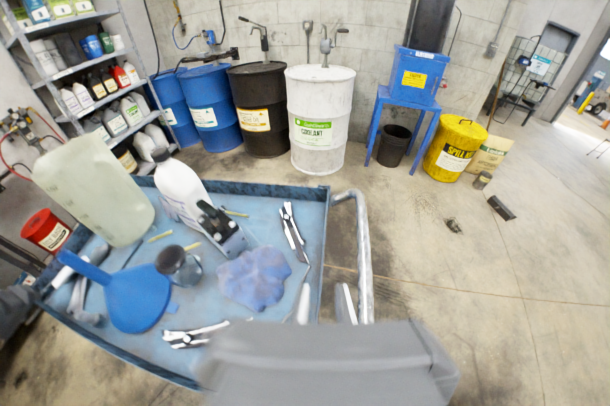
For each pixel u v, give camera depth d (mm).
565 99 3015
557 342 770
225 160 2051
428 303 1062
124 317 280
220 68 1705
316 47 1617
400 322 80
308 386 55
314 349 68
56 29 776
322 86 1248
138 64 1702
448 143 1540
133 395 684
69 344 777
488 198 1661
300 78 1235
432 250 1310
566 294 961
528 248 1262
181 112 1983
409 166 1976
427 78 1210
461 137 1420
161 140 1971
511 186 1790
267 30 1580
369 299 275
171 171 342
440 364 58
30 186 998
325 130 1512
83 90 1054
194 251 430
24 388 523
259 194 542
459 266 1213
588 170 2137
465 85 1474
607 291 894
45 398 536
